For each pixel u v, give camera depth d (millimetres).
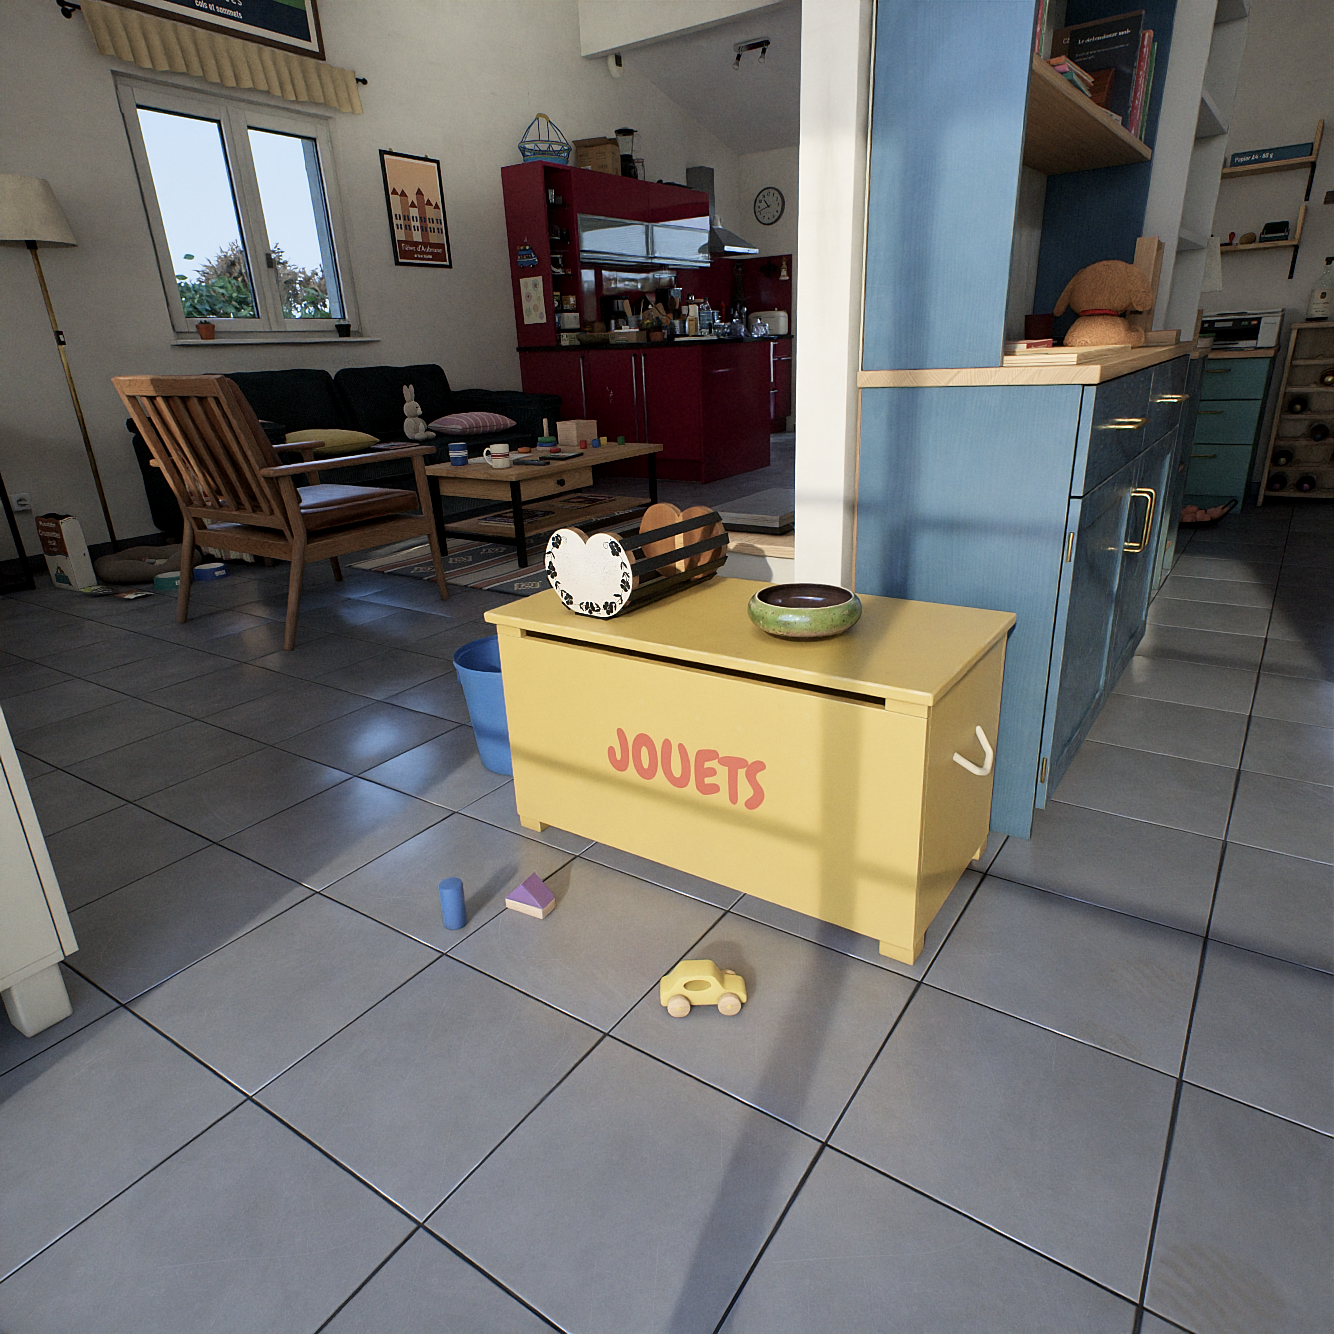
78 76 4101
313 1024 1304
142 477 4565
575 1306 912
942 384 1510
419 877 1650
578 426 4593
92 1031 1315
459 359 6105
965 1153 1058
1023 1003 1284
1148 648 2638
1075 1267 932
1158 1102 1119
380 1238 990
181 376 2763
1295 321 4446
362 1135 1118
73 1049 1284
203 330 4657
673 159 7675
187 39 4357
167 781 2074
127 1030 1313
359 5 5135
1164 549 3146
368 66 5233
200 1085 1208
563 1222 996
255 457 2786
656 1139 1091
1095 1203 996
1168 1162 1042
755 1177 1038
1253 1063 1173
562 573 1587
